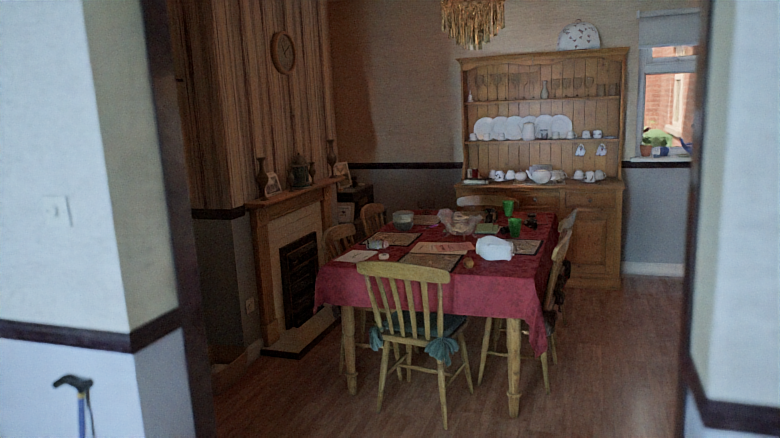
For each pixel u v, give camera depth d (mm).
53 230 1554
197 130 3302
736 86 969
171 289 1695
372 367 3435
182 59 3237
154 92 1595
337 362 3522
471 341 3738
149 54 1574
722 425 1079
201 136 3301
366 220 3950
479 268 2792
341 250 3440
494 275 2673
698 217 1212
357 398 3084
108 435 1650
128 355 1559
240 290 3460
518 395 2794
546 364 3014
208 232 3425
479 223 3677
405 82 5269
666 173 4714
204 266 3487
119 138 1494
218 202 3357
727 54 1005
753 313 1032
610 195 4453
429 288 2779
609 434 2659
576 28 4516
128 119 1522
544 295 3198
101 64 1434
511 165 5076
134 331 1548
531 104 4914
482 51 4990
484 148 5123
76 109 1442
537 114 4915
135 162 1549
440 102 5201
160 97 1616
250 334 3574
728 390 1073
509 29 4880
